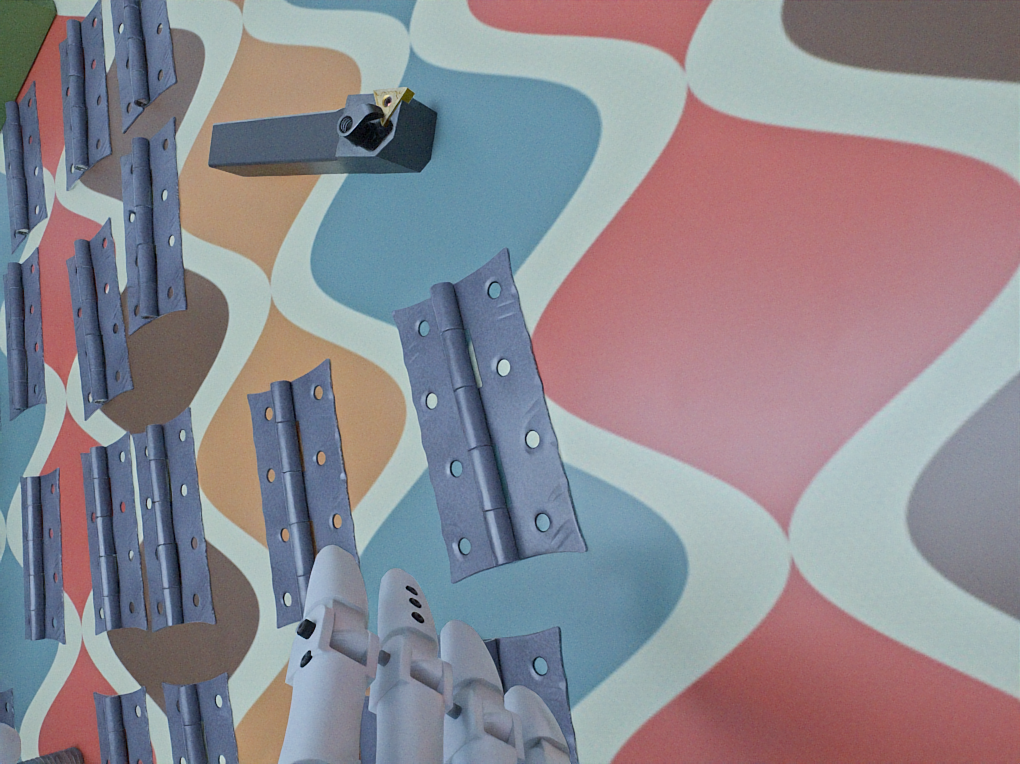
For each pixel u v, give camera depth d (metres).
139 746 0.406
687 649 0.226
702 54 0.231
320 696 0.145
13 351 0.510
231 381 0.370
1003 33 0.184
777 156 0.216
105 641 0.435
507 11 0.277
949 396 0.188
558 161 0.261
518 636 0.261
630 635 0.237
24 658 0.501
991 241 0.184
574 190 0.257
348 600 0.173
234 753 0.355
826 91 0.209
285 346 0.346
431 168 0.297
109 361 0.442
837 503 0.203
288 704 0.335
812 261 0.209
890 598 0.194
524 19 0.273
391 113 0.280
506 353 0.269
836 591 0.202
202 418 0.384
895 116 0.198
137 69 0.428
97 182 0.465
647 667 0.234
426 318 0.293
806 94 0.212
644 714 0.233
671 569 0.230
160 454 0.398
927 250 0.192
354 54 0.327
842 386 0.203
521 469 0.263
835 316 0.205
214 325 0.381
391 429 0.304
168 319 0.408
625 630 0.239
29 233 0.523
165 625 0.395
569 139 0.259
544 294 0.262
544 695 0.254
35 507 0.487
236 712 0.357
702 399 0.227
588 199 0.253
